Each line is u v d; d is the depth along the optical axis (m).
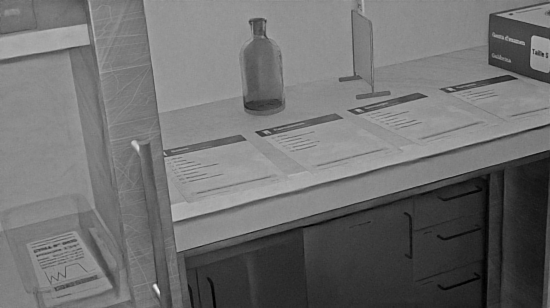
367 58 1.039
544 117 0.952
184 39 1.029
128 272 0.753
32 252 0.921
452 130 0.911
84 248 0.921
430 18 1.173
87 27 0.701
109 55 0.676
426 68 1.136
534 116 0.933
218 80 1.065
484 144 1.288
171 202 0.791
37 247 0.932
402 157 0.883
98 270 0.872
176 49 1.029
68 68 0.966
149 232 0.741
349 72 1.144
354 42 1.088
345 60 1.136
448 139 0.902
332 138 0.915
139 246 0.741
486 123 0.923
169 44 1.023
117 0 0.665
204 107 1.049
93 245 0.939
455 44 1.205
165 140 0.949
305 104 1.031
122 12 0.670
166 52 1.024
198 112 1.033
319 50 1.114
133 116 0.701
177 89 1.046
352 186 1.206
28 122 0.965
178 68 1.038
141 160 0.680
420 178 1.255
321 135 0.926
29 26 0.690
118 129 0.699
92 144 0.950
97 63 0.675
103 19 0.665
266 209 1.156
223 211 1.128
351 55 1.137
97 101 0.866
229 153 0.896
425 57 1.186
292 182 0.835
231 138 0.938
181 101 1.053
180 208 0.791
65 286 0.846
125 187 0.718
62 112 0.979
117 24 0.671
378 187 1.227
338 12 1.108
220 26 1.044
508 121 0.924
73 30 0.697
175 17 1.015
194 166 0.869
